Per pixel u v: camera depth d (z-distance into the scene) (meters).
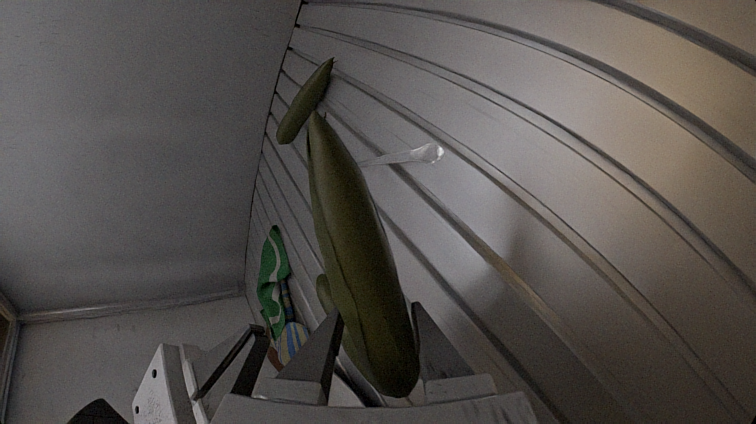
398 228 0.275
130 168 0.421
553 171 0.148
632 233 0.111
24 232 0.288
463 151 0.213
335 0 0.334
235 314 0.783
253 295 0.762
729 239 0.064
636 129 0.105
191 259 0.678
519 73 0.158
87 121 0.310
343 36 0.339
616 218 0.118
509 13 0.154
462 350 0.206
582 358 0.130
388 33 0.253
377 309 0.115
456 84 0.199
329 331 0.123
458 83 0.210
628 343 0.107
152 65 0.342
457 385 0.082
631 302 0.111
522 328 0.166
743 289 0.059
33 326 0.348
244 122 0.539
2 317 0.667
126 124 0.370
